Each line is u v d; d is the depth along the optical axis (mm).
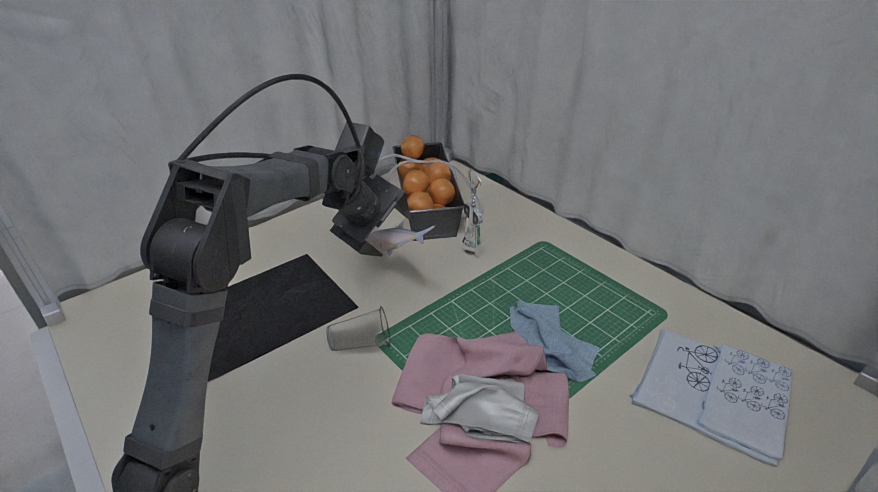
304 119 1187
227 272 580
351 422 798
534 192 1290
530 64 1141
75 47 864
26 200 926
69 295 1372
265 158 709
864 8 684
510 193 1311
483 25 1191
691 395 816
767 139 831
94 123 928
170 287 589
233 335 944
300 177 679
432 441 767
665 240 1049
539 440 768
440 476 725
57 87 878
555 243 1144
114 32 894
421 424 793
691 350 887
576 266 1078
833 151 782
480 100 1293
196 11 959
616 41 971
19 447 1772
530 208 1255
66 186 950
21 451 1760
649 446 758
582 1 1002
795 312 906
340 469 738
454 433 741
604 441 766
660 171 990
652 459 742
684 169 958
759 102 829
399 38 1251
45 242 981
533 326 907
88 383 866
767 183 851
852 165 764
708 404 794
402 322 960
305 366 885
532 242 1149
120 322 976
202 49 998
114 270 1073
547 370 861
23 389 1962
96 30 881
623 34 954
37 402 1914
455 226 1144
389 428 788
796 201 847
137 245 1082
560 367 852
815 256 846
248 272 1085
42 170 912
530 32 1109
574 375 855
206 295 566
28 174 899
